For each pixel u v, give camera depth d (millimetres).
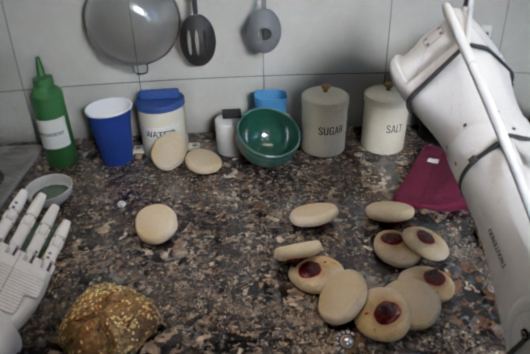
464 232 668
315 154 869
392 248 616
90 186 800
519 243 298
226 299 571
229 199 758
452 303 551
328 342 510
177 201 756
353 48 891
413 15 859
